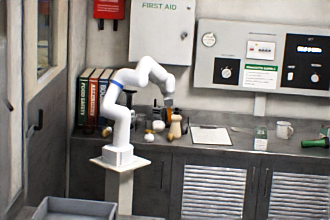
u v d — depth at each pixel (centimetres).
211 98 404.7
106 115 331.4
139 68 332.4
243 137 389.0
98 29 398.1
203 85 394.0
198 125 406.3
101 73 388.5
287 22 388.8
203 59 389.7
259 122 405.4
